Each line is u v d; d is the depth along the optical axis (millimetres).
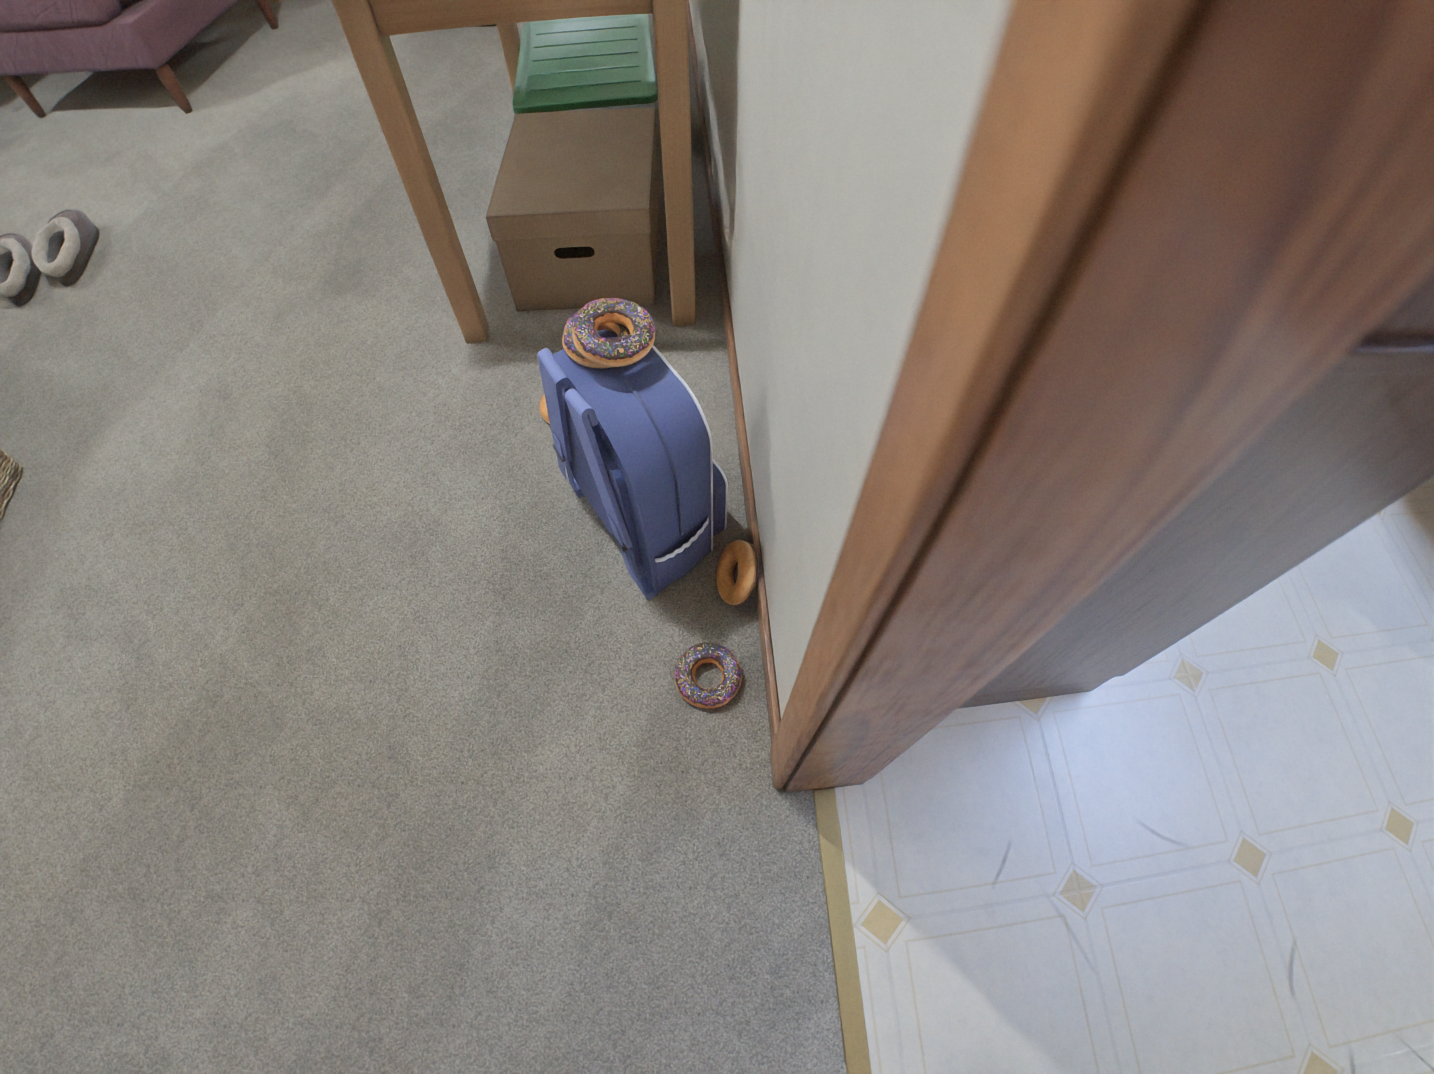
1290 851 961
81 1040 821
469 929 919
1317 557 1218
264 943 896
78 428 1352
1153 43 129
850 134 401
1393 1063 814
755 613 1163
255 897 926
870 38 340
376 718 1065
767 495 1001
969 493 282
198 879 934
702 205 1686
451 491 1274
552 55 1600
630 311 877
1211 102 135
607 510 1006
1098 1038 848
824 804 1011
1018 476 273
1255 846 967
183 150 1881
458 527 1237
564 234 1321
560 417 957
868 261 393
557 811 1005
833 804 1011
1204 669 1110
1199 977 881
